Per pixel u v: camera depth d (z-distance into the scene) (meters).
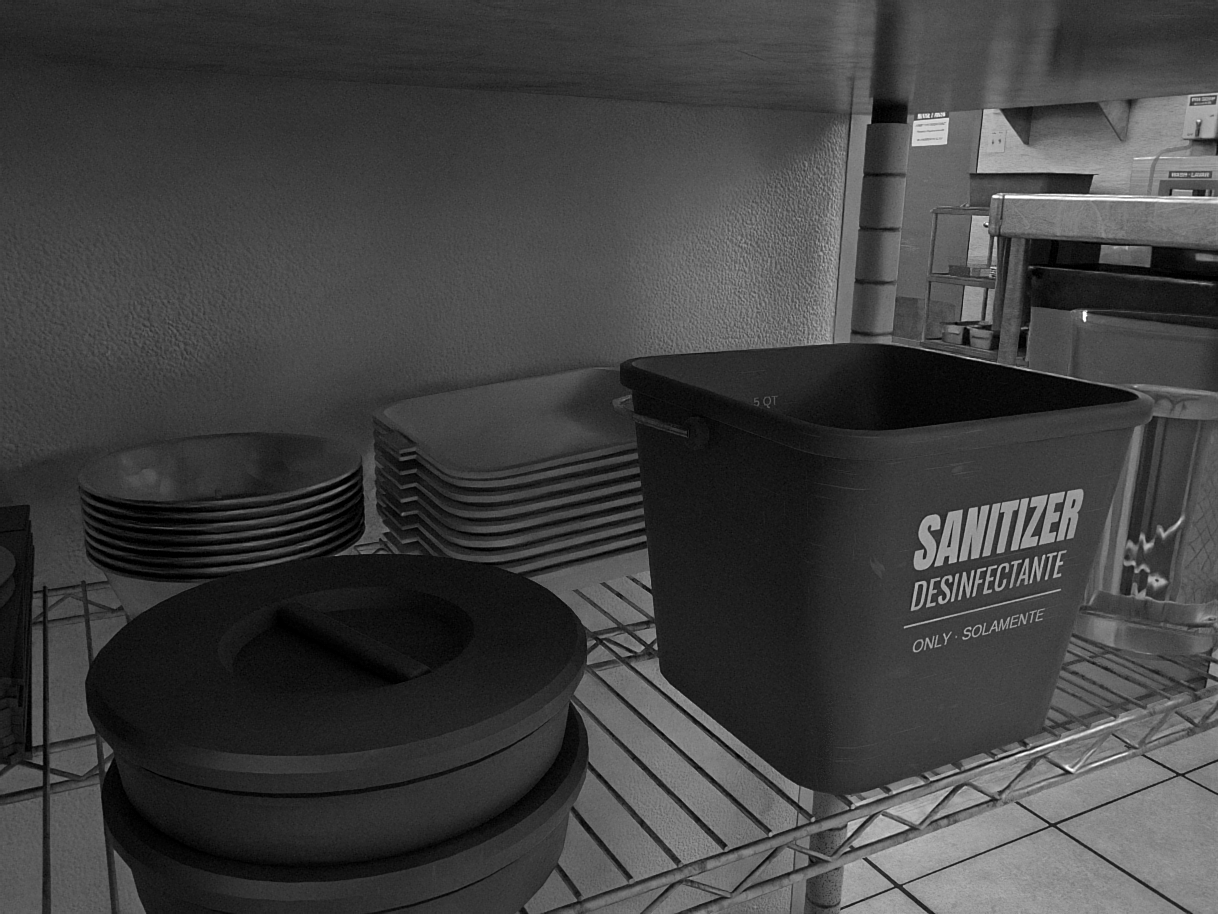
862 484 0.425
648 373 0.537
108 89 0.742
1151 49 0.535
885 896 1.378
